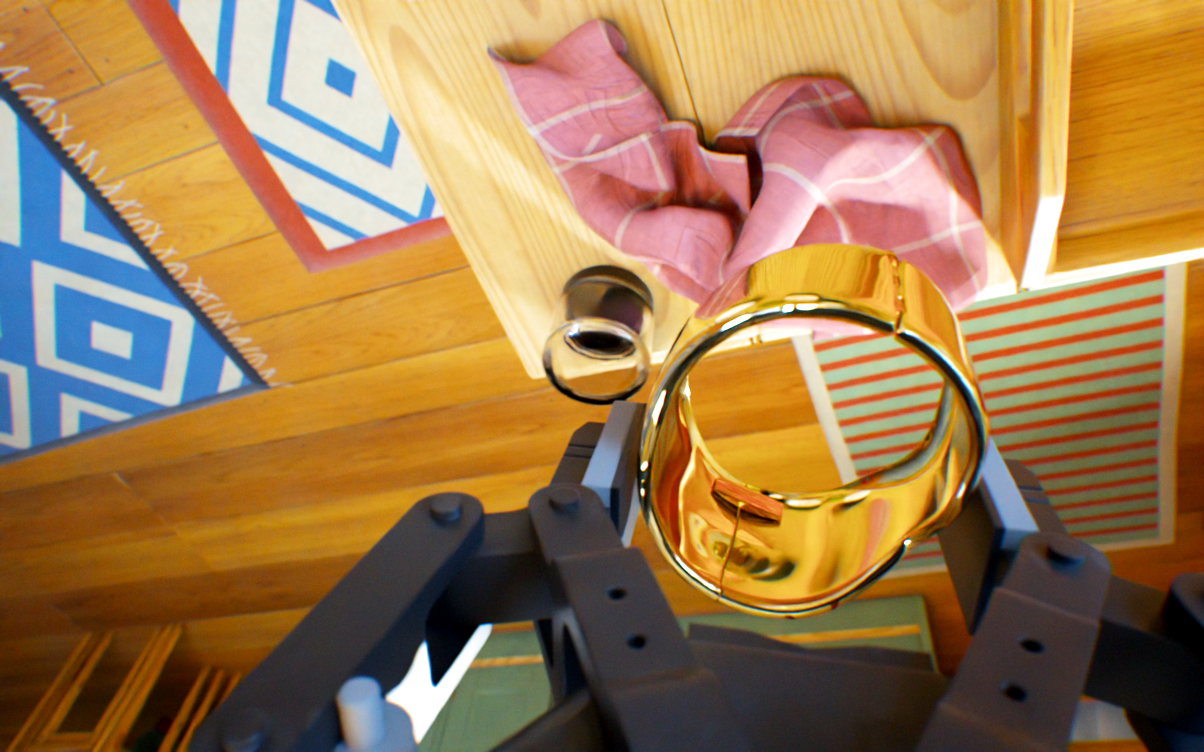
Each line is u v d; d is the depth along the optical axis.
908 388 1.512
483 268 0.533
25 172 1.445
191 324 1.642
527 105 0.406
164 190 1.440
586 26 0.404
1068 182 0.435
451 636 0.133
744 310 0.131
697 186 0.466
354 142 1.323
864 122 0.434
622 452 0.151
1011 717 0.086
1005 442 1.569
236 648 2.558
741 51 0.420
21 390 1.849
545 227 0.506
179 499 2.062
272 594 2.310
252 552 2.179
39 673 2.879
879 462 1.649
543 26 0.425
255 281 1.553
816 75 0.423
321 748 0.095
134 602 2.448
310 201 1.409
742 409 1.609
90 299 1.631
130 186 1.443
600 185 0.444
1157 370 1.413
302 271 1.522
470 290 1.501
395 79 0.454
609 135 0.425
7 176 1.456
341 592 0.113
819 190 0.405
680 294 0.507
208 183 1.418
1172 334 1.362
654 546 1.934
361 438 1.814
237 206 1.443
